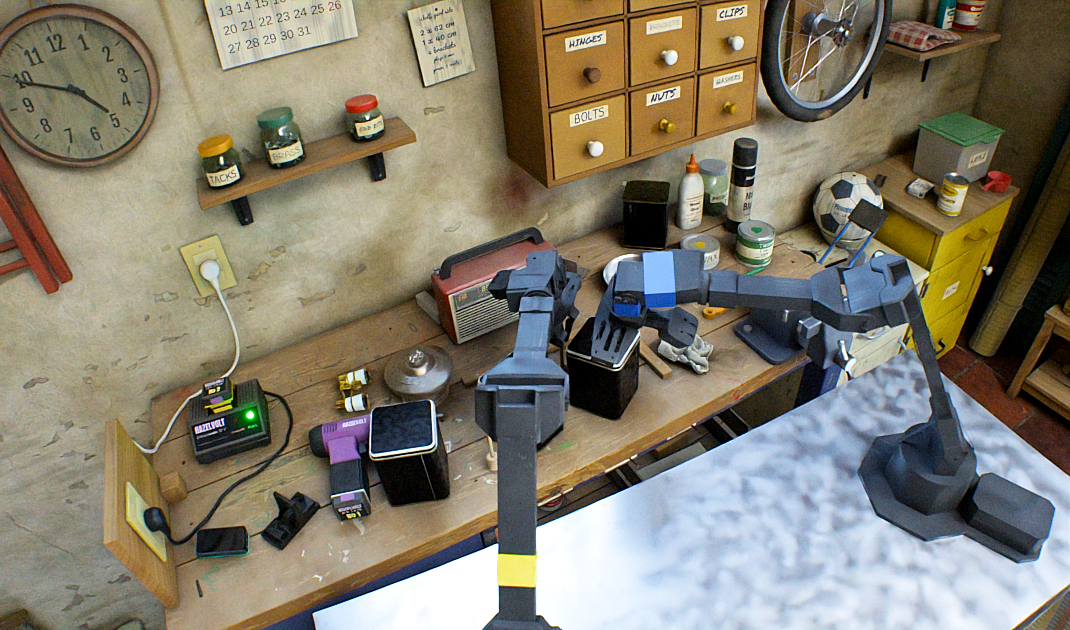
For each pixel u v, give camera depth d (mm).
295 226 1210
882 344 1826
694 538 902
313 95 1095
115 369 1168
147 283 1117
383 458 915
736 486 966
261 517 985
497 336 1297
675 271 801
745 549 877
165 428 1157
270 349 1324
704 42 1212
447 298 1205
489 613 839
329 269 1296
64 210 975
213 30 944
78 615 1435
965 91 2117
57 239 992
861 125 1898
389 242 1331
